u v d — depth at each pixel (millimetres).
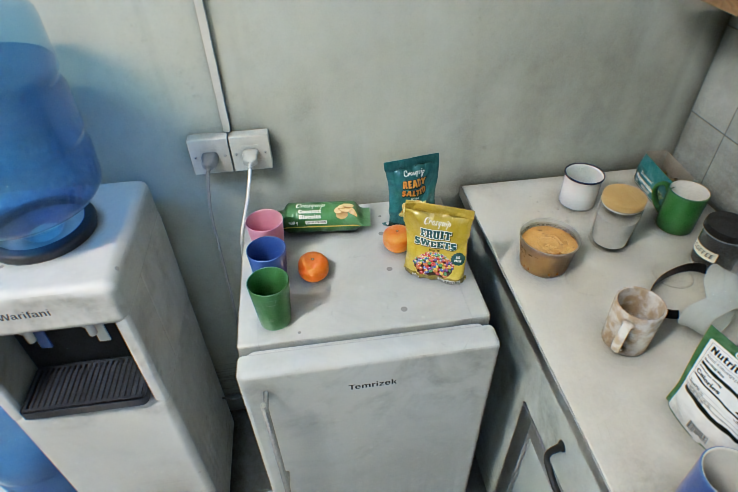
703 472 630
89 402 1021
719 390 706
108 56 970
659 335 913
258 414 943
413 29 1023
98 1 909
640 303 886
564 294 991
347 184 1240
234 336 1531
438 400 1004
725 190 1163
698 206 1061
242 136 1086
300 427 992
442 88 1115
